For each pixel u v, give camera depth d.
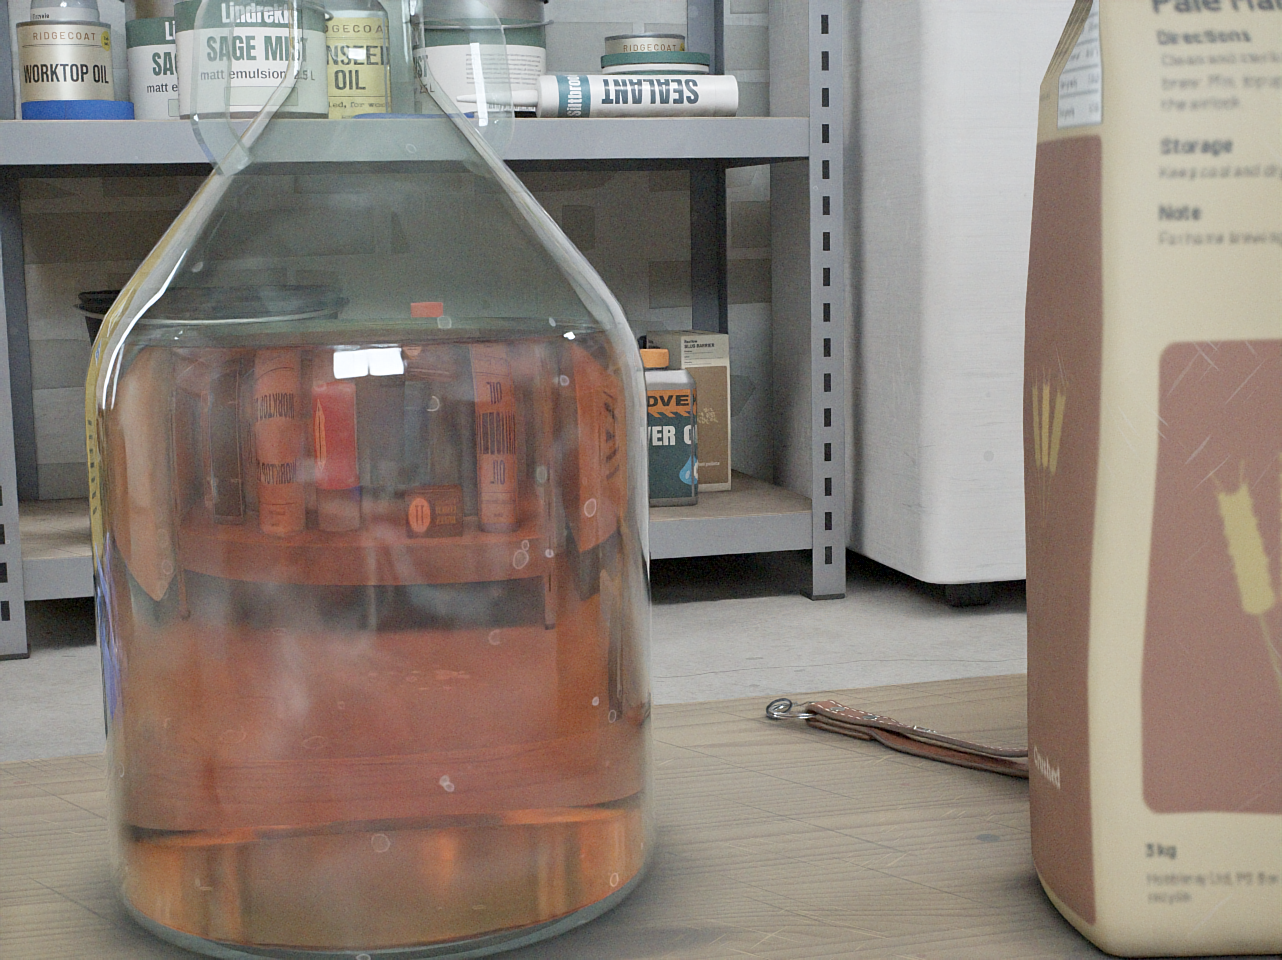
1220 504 0.530
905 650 1.863
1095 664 0.543
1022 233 1.948
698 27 2.457
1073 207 0.541
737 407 2.542
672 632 1.966
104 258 2.306
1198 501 0.530
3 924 0.601
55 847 0.676
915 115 1.943
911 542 2.013
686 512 2.109
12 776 0.766
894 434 2.042
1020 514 1.986
